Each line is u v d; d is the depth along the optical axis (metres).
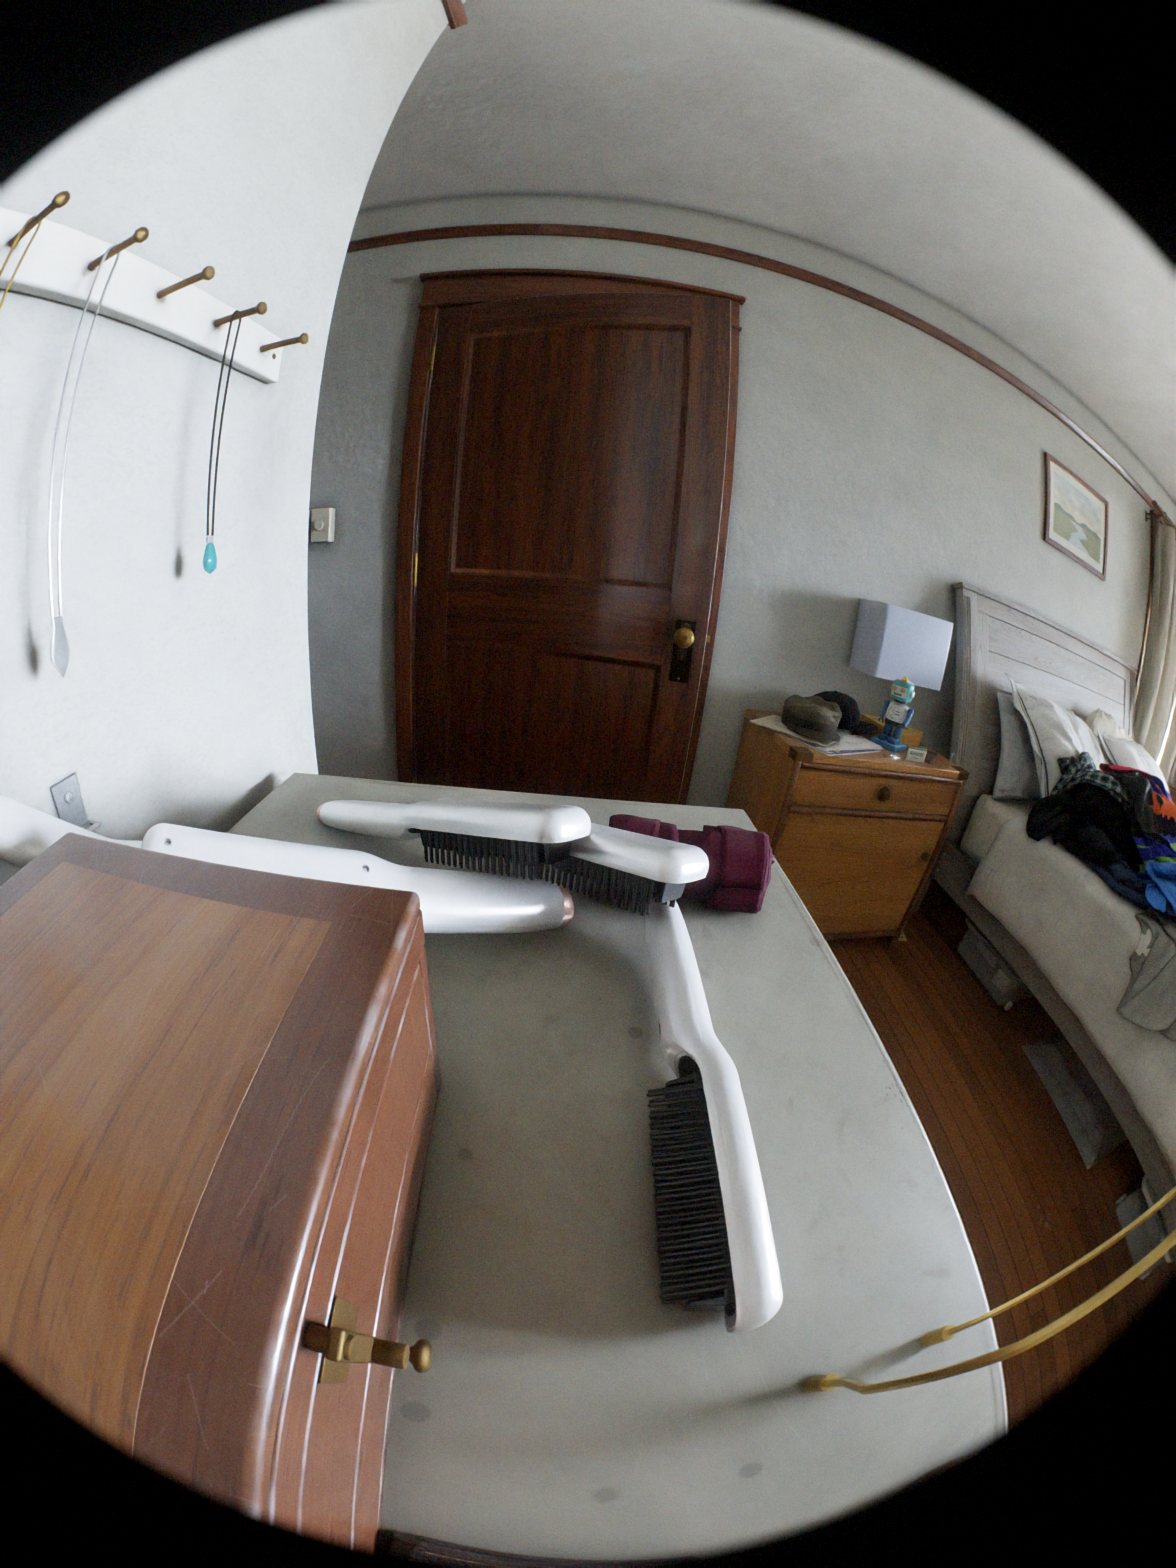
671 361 1.063
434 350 1.186
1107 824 0.819
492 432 1.281
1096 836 0.814
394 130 0.473
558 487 1.300
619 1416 0.057
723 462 1.136
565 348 1.120
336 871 0.223
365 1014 0.104
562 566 1.386
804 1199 0.139
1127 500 1.028
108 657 0.245
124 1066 0.071
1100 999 0.609
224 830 0.411
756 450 1.294
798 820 1.292
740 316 1.092
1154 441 0.639
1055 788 1.087
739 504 1.372
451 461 1.334
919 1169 0.137
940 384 1.076
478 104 0.399
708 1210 0.119
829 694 1.451
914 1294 0.077
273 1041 0.091
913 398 1.128
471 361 1.198
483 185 0.835
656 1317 0.098
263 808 0.416
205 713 0.370
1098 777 0.870
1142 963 0.505
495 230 0.970
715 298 0.928
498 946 0.291
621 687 1.470
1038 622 1.349
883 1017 1.179
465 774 1.734
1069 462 1.062
